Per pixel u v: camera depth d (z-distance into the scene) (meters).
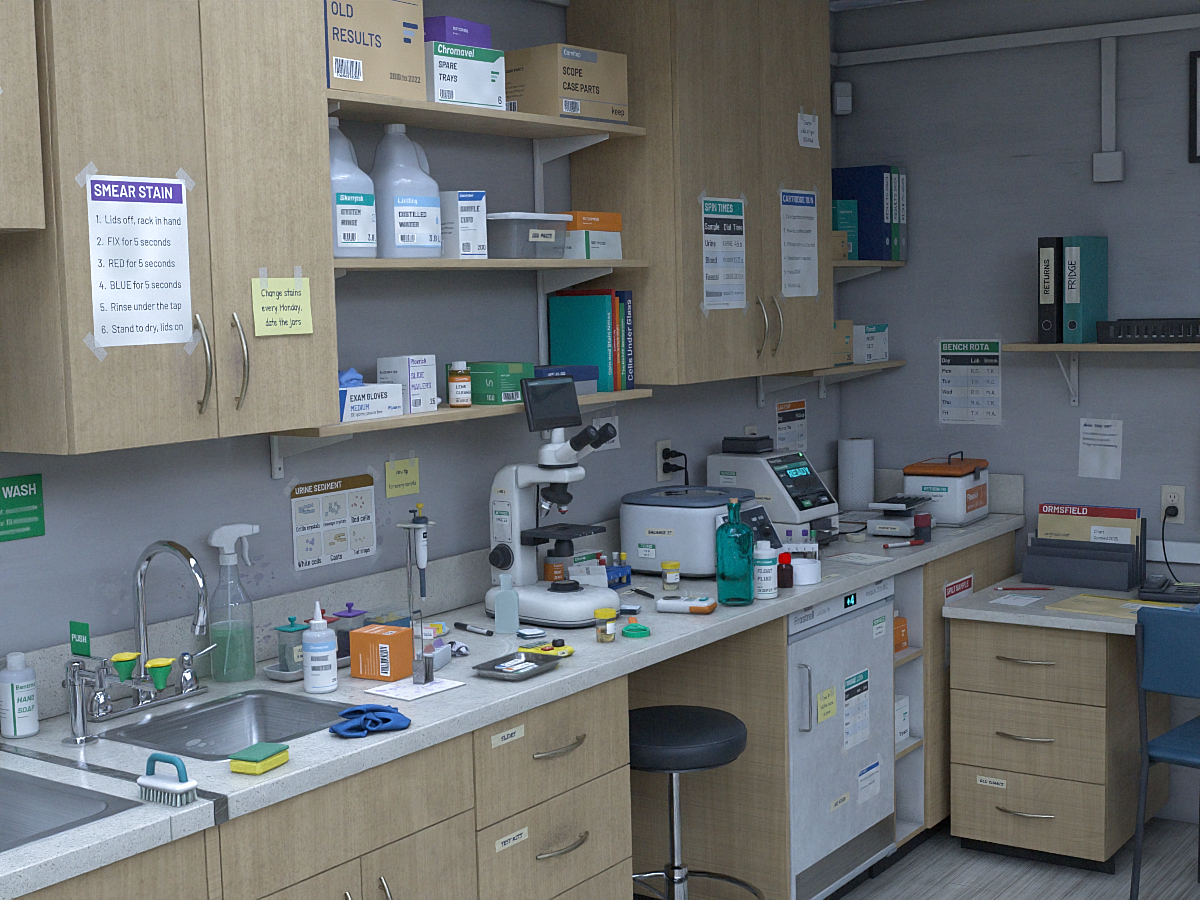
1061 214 4.936
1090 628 4.311
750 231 4.236
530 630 3.468
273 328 2.860
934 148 5.150
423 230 3.369
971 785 4.606
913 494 4.873
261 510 3.300
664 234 3.986
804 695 3.965
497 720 2.917
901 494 4.892
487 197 3.863
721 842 4.028
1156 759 4.013
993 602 4.582
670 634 3.448
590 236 3.867
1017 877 4.476
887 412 5.330
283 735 2.983
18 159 2.424
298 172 2.900
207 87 2.720
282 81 2.860
